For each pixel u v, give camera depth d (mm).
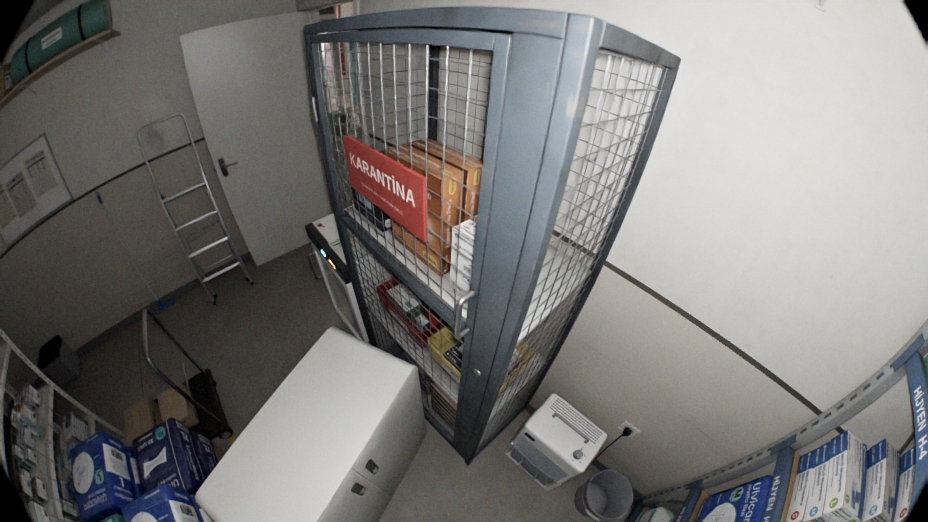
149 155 1465
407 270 850
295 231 2597
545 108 326
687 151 603
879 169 265
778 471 506
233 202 2035
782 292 535
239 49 1466
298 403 853
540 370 1291
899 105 173
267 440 744
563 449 1101
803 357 521
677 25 474
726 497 684
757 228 542
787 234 487
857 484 253
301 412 832
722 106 495
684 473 991
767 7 313
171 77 1323
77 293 1305
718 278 665
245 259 2512
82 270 1304
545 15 265
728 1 366
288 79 1835
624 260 872
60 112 772
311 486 671
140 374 1511
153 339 1752
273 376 1749
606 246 863
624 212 774
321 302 2260
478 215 503
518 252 472
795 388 553
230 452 688
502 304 566
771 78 385
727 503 652
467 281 786
